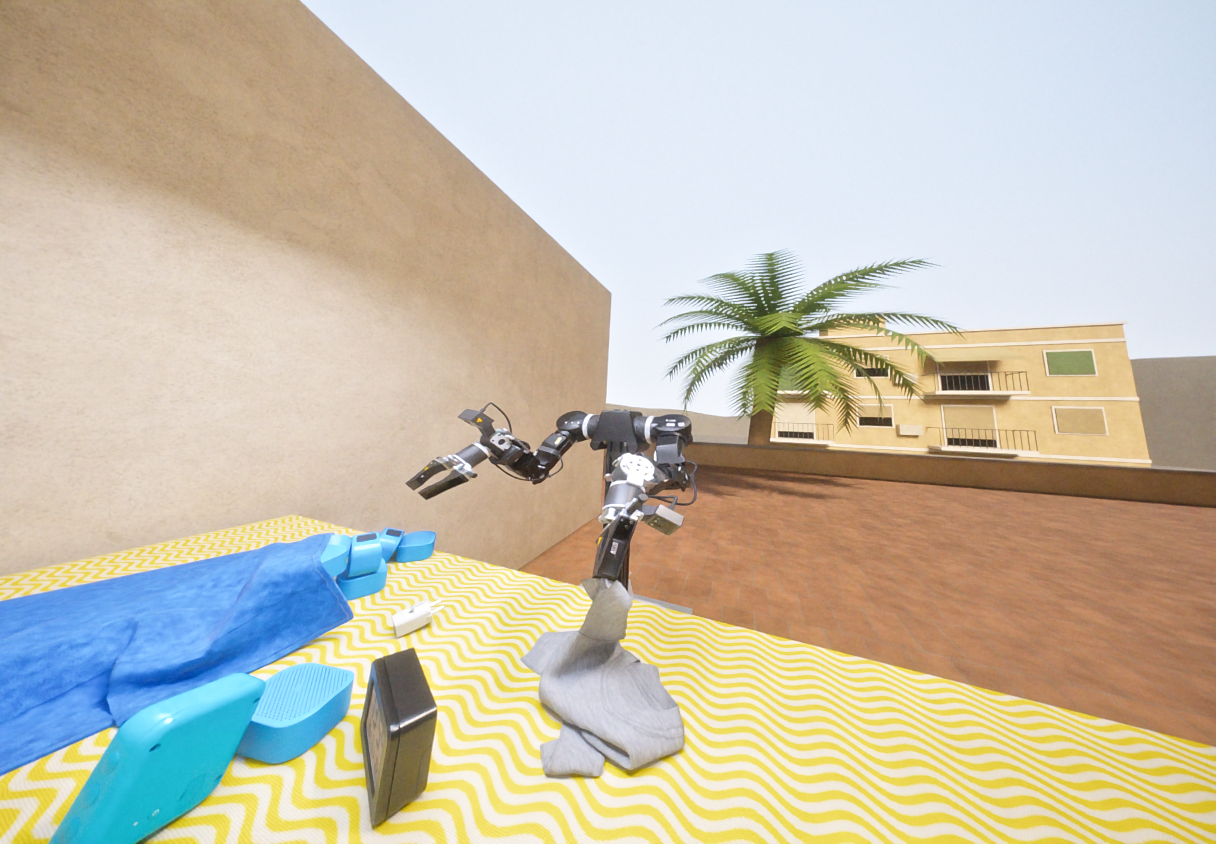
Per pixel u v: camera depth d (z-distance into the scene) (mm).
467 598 540
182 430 786
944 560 2230
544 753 297
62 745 291
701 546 2353
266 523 853
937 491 4449
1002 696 376
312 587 429
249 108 899
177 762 240
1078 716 352
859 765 296
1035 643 1408
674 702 342
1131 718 1058
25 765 277
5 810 247
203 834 236
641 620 496
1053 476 4541
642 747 292
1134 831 253
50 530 635
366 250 1175
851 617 1557
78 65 667
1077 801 273
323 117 1059
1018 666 1272
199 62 817
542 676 357
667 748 298
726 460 6087
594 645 401
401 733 255
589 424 967
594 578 382
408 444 1314
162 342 760
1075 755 311
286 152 971
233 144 870
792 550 2327
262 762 285
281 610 412
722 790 273
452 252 1525
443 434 1468
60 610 476
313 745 299
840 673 403
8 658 343
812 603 1666
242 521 878
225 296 853
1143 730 338
